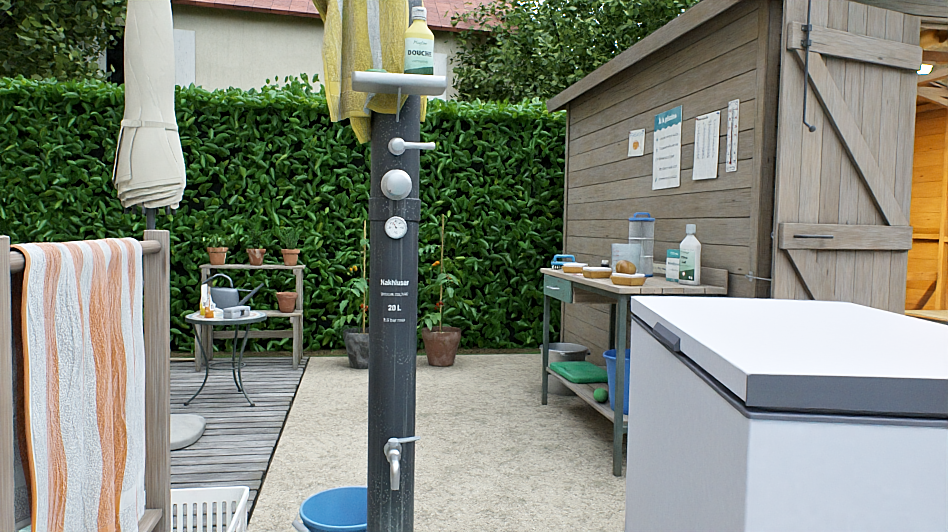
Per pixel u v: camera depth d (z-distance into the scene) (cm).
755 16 265.5
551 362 408.9
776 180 238.7
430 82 135.5
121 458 114.5
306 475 271.6
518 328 573.0
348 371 463.9
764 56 257.4
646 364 165.7
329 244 544.1
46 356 86.9
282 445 307.5
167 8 301.2
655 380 154.0
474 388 422.4
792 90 237.7
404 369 148.8
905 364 97.1
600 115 435.8
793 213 241.4
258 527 224.6
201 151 517.9
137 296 122.4
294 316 459.9
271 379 433.6
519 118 557.6
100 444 103.5
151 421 140.7
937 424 87.7
